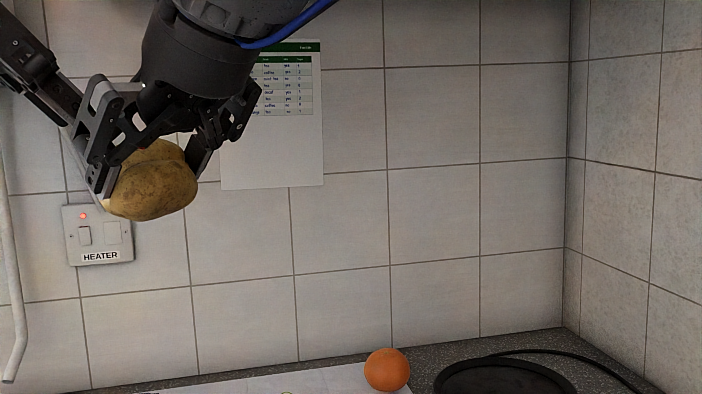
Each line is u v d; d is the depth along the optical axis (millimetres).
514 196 937
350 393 805
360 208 885
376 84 859
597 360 873
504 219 940
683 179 713
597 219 885
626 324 838
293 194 860
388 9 844
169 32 371
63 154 784
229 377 866
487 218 933
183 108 415
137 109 421
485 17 877
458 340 961
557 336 961
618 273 846
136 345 848
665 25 722
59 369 831
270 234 863
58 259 805
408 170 892
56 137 779
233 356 882
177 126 439
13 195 780
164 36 374
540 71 910
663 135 740
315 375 861
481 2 872
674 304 743
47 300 811
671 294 747
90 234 796
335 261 891
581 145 910
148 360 855
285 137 843
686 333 727
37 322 813
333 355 916
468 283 945
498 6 879
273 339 891
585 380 816
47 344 821
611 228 854
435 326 946
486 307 960
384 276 912
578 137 916
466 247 934
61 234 801
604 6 832
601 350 900
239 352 883
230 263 857
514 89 906
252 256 862
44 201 789
